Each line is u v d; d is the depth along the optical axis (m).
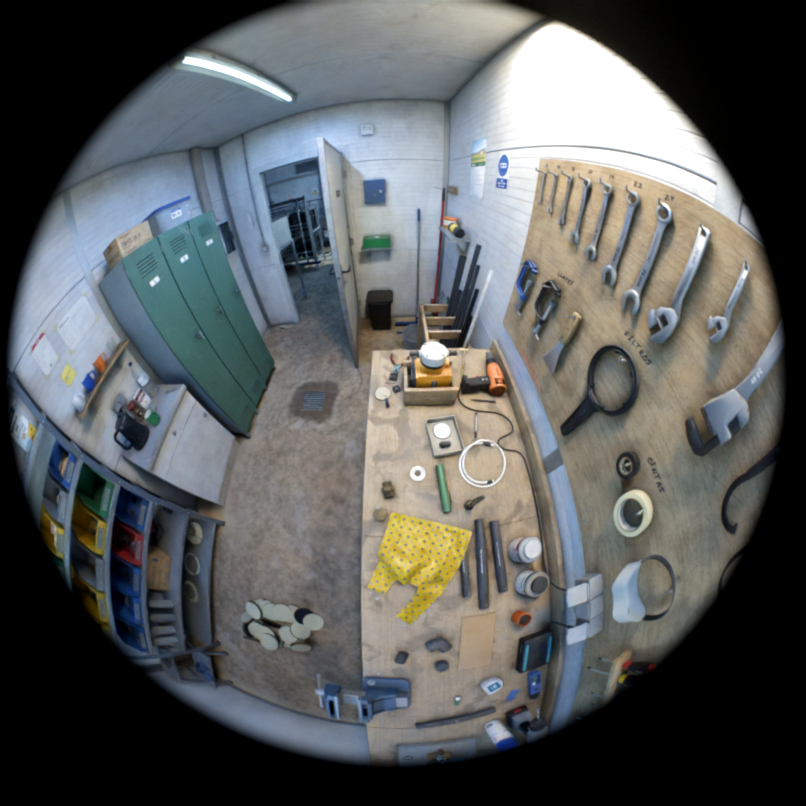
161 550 0.610
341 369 2.308
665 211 0.112
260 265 2.187
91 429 0.410
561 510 0.518
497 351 1.055
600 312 0.388
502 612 0.388
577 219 0.370
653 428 0.234
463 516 0.637
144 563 0.356
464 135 0.933
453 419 0.871
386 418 0.900
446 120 1.082
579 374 0.491
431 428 0.862
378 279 2.469
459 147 1.091
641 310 0.259
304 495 1.470
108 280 0.431
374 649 0.328
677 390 0.179
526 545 0.469
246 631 0.581
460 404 0.934
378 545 0.584
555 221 0.473
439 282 2.498
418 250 2.127
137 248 0.538
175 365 0.999
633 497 0.234
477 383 0.931
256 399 1.889
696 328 0.125
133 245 0.498
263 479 1.527
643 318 0.257
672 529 0.112
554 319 0.590
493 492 0.682
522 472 0.718
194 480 1.035
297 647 0.604
